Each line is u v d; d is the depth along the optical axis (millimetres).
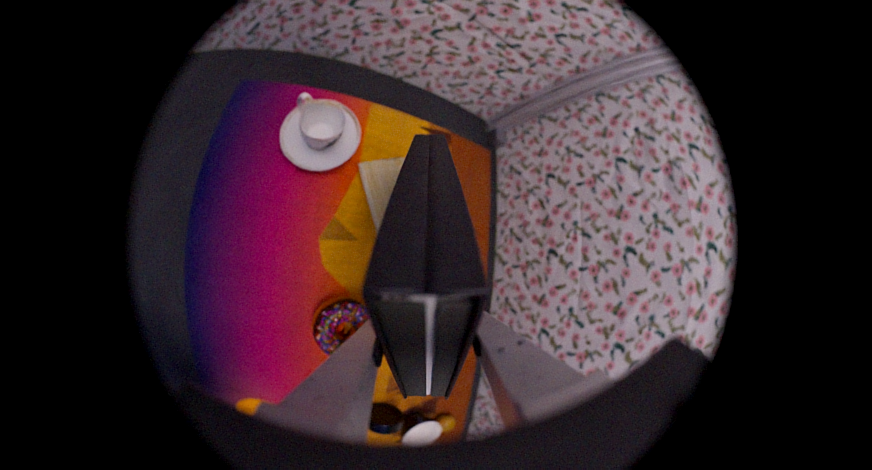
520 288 430
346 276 328
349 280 330
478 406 453
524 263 430
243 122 231
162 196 147
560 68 282
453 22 233
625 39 135
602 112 276
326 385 52
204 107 178
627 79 200
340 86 323
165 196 152
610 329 248
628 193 248
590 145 309
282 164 276
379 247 68
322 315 267
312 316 294
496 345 70
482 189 491
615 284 258
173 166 157
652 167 203
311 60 286
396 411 315
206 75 160
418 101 412
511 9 183
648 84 169
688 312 131
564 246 354
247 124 236
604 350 247
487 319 92
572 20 160
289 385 255
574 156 341
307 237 298
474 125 495
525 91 381
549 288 370
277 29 189
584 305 301
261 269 257
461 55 312
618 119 248
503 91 398
